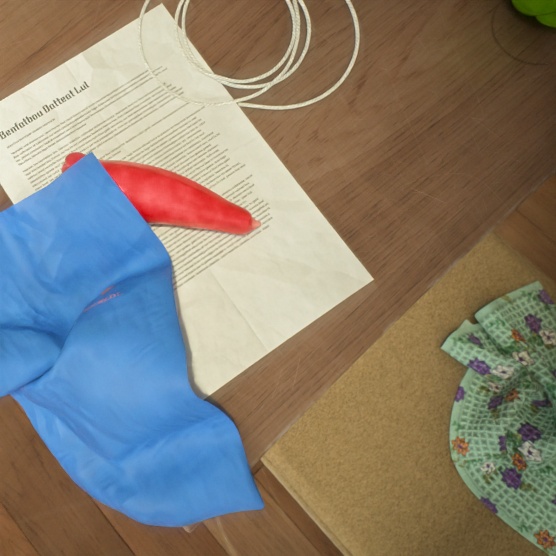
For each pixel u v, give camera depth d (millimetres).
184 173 525
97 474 491
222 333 493
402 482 745
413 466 750
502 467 750
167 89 540
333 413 761
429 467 750
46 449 1176
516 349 758
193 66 547
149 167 484
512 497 743
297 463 746
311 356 491
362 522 734
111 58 550
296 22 560
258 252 510
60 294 495
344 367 490
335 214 520
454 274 807
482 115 544
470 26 564
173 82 546
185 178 490
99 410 438
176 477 454
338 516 735
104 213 462
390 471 748
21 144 528
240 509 448
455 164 533
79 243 475
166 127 535
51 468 1169
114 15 560
